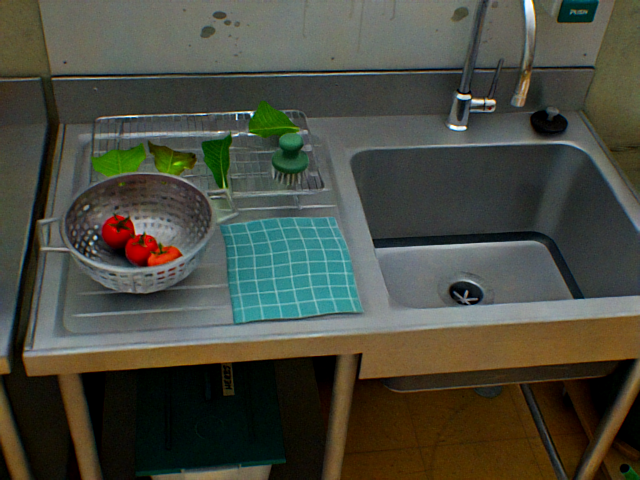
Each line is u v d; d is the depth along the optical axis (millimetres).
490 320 1303
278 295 1322
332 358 2272
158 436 1668
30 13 1485
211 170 1469
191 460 1631
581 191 1708
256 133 1564
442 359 1364
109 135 1619
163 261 1263
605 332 1353
